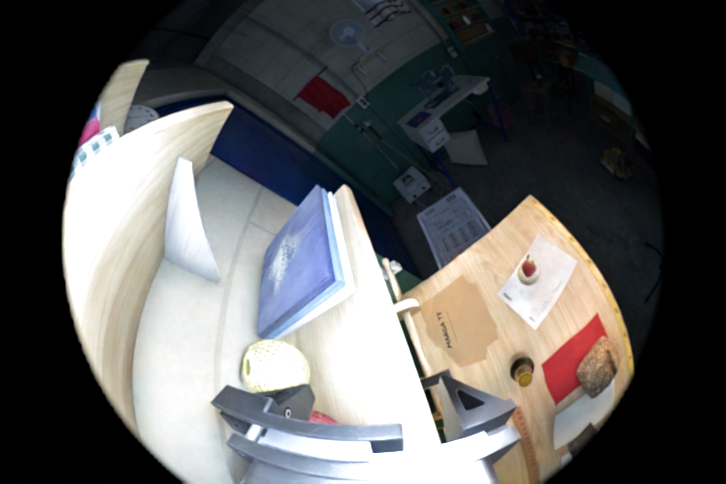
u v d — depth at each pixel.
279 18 0.579
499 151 1.419
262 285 0.301
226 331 0.223
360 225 0.253
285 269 0.246
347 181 1.681
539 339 0.307
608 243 0.449
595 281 0.219
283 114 1.263
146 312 0.118
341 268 0.201
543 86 0.703
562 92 0.792
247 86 0.970
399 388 0.114
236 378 0.182
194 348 0.159
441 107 1.133
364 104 1.314
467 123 1.636
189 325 0.174
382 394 0.120
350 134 1.554
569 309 0.268
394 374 0.124
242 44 0.654
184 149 0.121
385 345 0.143
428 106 1.259
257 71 0.905
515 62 0.929
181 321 0.166
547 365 0.247
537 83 0.756
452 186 1.705
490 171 1.437
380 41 0.939
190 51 0.767
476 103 1.455
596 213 0.571
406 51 1.028
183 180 0.135
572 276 0.293
